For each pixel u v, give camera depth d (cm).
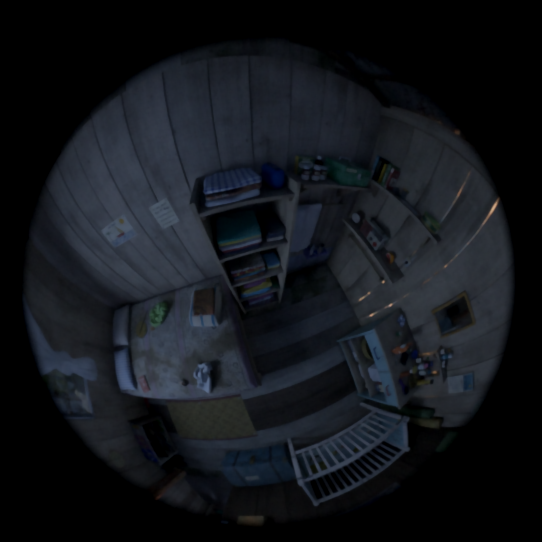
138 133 22.2
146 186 52.9
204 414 115.6
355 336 123.9
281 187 62.0
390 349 82.2
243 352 117.0
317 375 145.4
